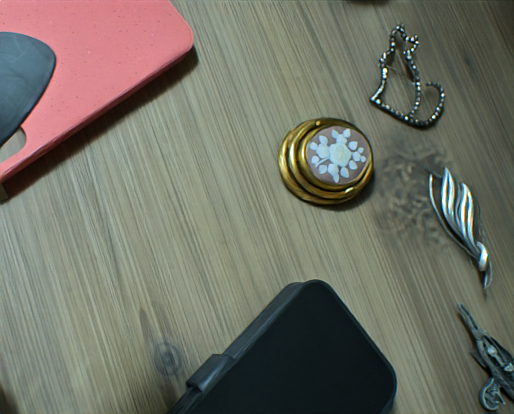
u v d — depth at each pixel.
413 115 0.327
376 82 0.323
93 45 0.248
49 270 0.227
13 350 0.214
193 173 0.263
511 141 0.353
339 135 0.281
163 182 0.256
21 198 0.231
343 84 0.313
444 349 0.290
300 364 0.236
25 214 0.230
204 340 0.244
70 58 0.243
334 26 0.322
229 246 0.260
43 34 0.241
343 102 0.310
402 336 0.282
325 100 0.305
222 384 0.220
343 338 0.247
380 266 0.289
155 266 0.244
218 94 0.280
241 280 0.258
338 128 0.283
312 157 0.274
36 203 0.233
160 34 0.263
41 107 0.232
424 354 0.285
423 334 0.288
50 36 0.242
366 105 0.315
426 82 0.338
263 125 0.286
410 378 0.278
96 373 0.223
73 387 0.219
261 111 0.287
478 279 0.312
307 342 0.240
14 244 0.225
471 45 0.363
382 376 0.251
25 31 0.238
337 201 0.283
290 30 0.309
